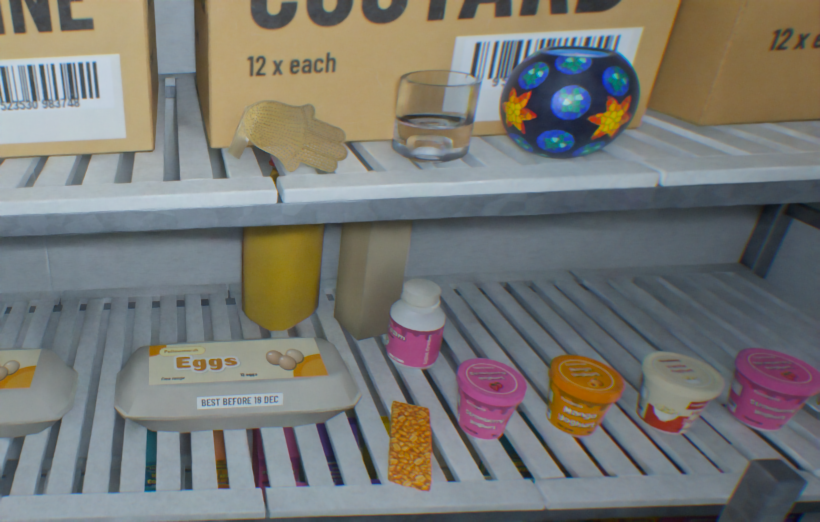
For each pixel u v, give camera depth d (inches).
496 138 21.04
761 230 37.66
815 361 30.47
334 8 19.14
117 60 19.90
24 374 28.14
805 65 19.93
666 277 38.00
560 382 25.93
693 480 24.42
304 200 17.88
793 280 37.65
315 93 20.39
